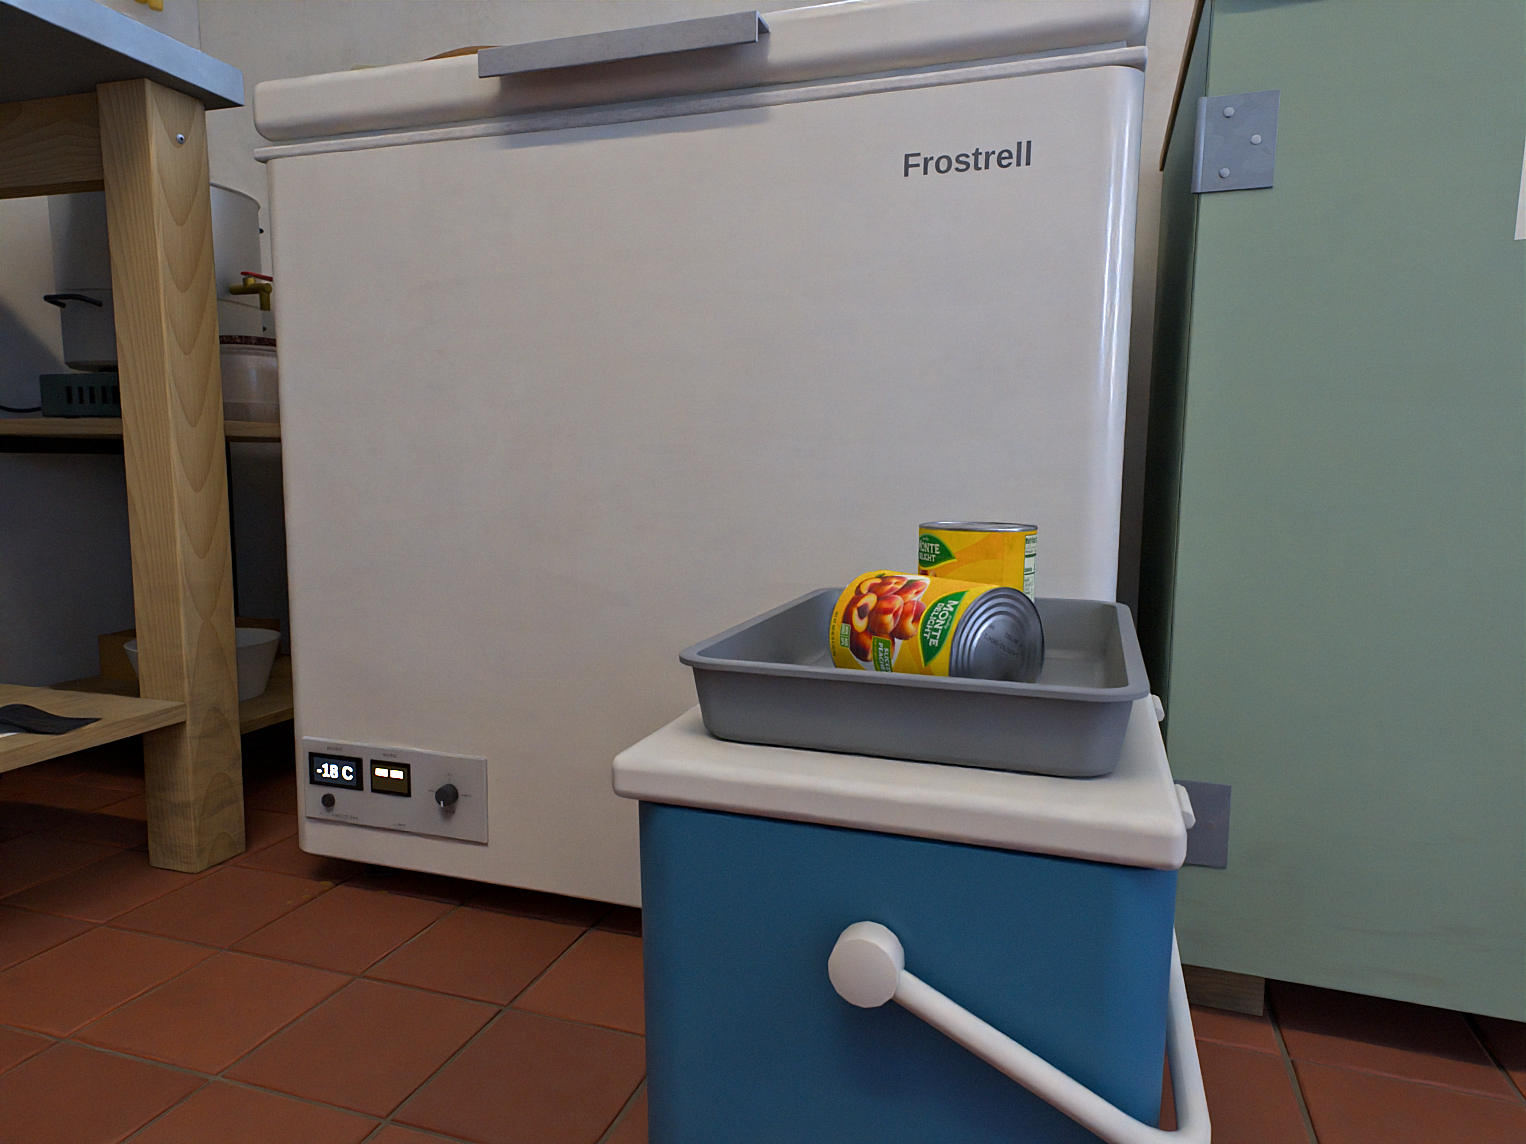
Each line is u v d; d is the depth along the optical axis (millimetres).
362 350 980
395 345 967
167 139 1045
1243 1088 755
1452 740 747
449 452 960
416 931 987
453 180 927
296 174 982
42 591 1559
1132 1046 421
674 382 876
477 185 919
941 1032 444
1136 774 458
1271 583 775
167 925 999
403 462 978
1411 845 763
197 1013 843
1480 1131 714
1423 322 725
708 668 487
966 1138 446
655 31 809
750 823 462
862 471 830
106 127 1044
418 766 1006
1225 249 761
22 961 935
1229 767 799
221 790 1143
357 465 996
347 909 1034
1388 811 766
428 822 1009
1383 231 728
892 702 466
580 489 918
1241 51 745
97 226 1373
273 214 998
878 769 461
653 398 884
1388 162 722
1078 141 750
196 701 1106
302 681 1048
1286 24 734
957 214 783
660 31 807
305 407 1009
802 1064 468
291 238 993
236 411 1335
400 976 901
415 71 923
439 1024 826
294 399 1013
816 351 832
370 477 993
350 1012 843
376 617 1009
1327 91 730
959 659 511
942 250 790
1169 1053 486
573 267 896
